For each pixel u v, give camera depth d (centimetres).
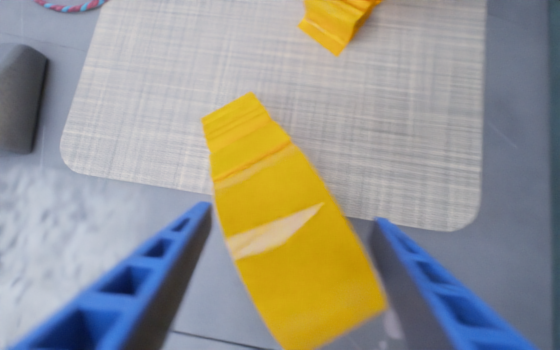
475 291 16.3
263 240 8.8
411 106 18.3
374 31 19.4
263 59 19.5
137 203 18.3
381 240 9.8
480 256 16.6
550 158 17.4
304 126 18.4
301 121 18.5
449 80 18.5
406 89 18.5
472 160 17.5
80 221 18.2
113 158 18.7
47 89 20.2
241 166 11.6
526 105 18.2
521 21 19.3
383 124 18.2
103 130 19.1
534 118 18.0
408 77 18.7
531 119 18.0
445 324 6.0
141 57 20.0
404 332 7.6
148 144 18.7
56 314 5.4
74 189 18.6
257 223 9.1
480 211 17.1
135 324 5.5
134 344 5.3
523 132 17.9
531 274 16.3
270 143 11.9
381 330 16.1
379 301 9.4
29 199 18.7
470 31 19.1
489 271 16.4
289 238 8.7
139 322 5.5
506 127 18.0
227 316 16.7
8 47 18.2
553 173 17.0
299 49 19.5
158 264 7.0
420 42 19.1
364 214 17.2
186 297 17.0
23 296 17.5
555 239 16.2
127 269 6.9
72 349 5.7
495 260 16.5
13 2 21.7
